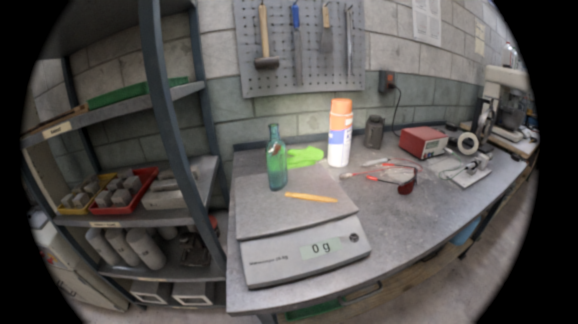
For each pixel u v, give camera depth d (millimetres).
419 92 913
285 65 723
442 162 613
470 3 664
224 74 709
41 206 327
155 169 658
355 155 740
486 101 597
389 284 726
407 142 711
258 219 368
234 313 246
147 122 720
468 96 1015
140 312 709
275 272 289
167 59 630
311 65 740
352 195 514
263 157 784
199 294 699
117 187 524
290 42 684
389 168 624
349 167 658
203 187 586
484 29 766
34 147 371
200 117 766
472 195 406
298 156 744
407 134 705
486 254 761
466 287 638
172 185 538
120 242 546
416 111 967
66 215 400
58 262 380
